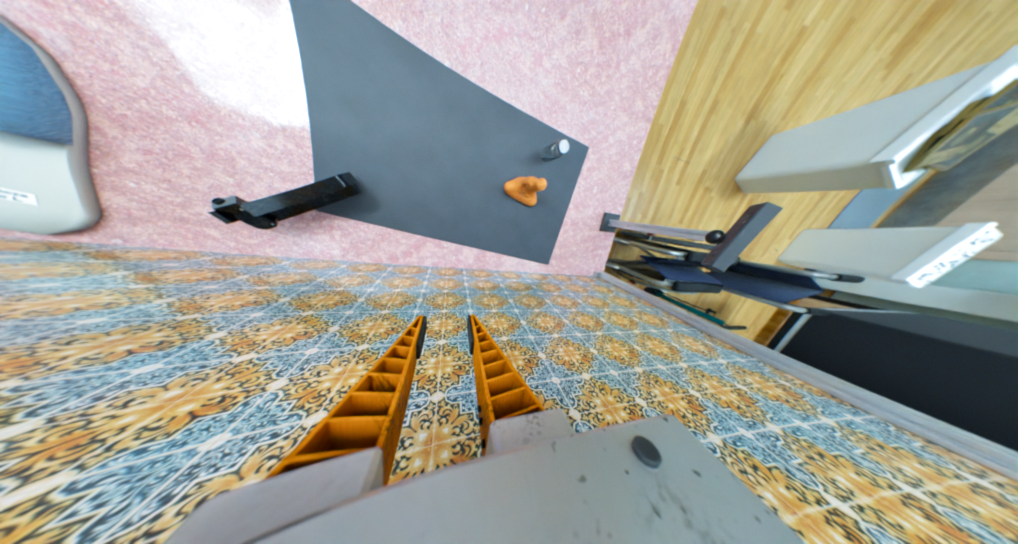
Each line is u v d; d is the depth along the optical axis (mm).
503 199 563
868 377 1250
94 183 398
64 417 177
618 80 543
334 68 403
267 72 390
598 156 598
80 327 248
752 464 201
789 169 1495
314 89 405
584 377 260
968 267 2228
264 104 399
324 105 414
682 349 363
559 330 357
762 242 2153
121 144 389
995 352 1081
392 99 433
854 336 1275
